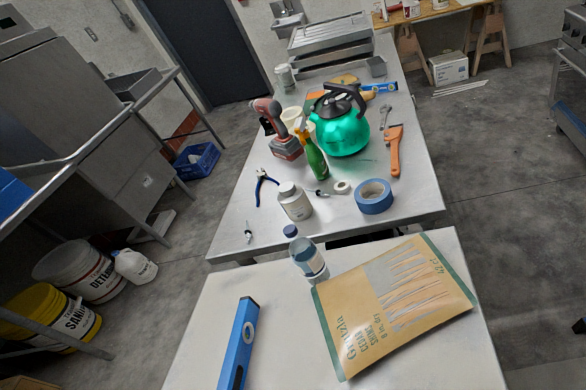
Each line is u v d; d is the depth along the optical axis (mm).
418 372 625
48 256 1995
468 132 2740
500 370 603
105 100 2064
